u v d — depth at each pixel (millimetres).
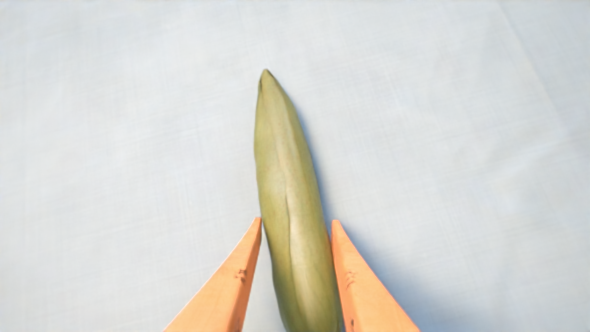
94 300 216
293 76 248
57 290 221
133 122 251
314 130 234
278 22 262
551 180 208
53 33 283
